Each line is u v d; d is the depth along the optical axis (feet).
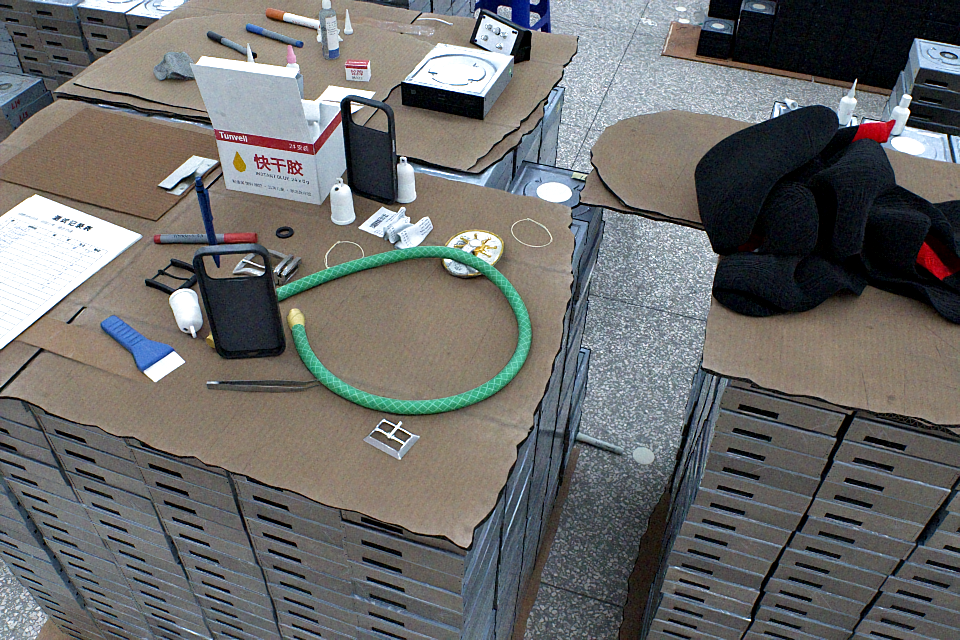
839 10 11.362
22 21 7.553
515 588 4.916
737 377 3.068
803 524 3.705
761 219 3.427
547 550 6.124
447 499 2.654
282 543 3.455
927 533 3.521
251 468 2.716
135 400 2.918
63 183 3.901
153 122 4.366
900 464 3.246
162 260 3.505
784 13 11.635
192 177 3.953
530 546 5.226
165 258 3.516
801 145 3.398
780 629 4.279
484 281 3.456
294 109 3.458
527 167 4.418
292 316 3.168
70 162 4.038
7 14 7.552
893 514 3.459
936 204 3.843
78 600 4.858
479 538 3.112
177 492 3.451
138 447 3.303
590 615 5.767
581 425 7.050
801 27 11.688
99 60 4.867
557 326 3.267
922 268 3.455
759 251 3.393
